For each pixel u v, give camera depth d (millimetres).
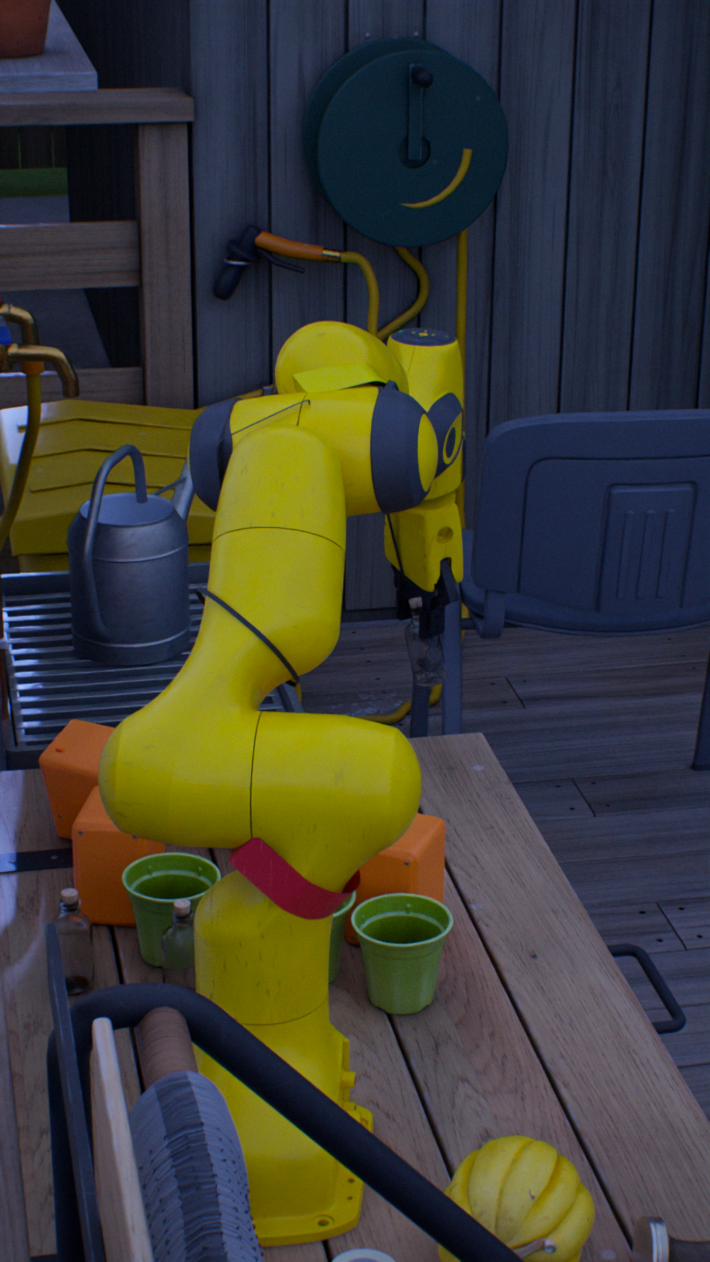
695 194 4252
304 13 3972
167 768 1719
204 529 3549
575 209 4216
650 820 3703
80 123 3949
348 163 3897
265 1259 1745
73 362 6175
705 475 3124
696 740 3848
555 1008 2077
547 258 4243
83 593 3018
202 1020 1194
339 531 1808
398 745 1732
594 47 4101
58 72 2419
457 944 2181
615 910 3430
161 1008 1185
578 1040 2029
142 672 3036
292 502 1784
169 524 3005
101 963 2143
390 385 1933
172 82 4227
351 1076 1853
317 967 1800
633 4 4084
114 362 5926
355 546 4398
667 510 3140
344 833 1721
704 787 3815
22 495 3250
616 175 4206
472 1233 1290
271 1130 1772
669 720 4062
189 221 4079
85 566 2922
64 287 4113
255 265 4134
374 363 1979
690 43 4134
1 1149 1126
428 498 2423
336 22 3989
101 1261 925
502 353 4300
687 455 3095
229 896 1787
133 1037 2059
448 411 2298
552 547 3170
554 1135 1896
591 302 4296
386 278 4195
